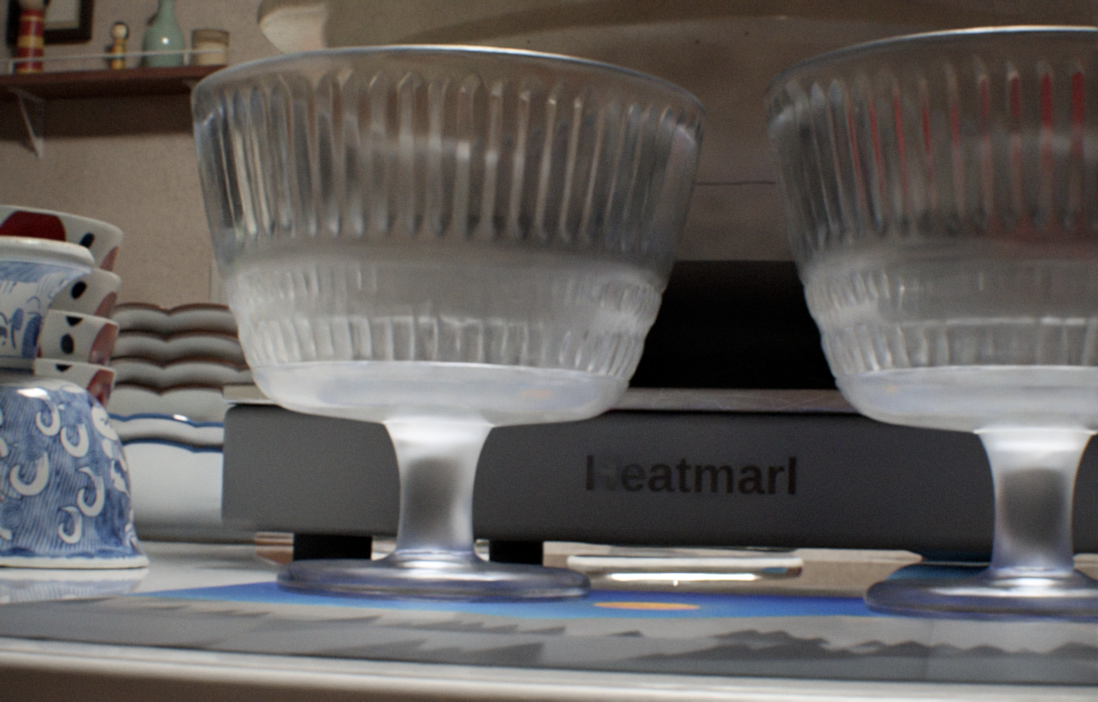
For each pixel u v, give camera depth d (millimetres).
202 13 2928
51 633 243
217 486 741
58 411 465
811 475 469
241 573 470
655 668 222
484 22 513
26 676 219
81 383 627
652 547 901
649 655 242
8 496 450
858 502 466
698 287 521
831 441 469
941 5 484
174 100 2926
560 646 254
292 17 605
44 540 452
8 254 466
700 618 327
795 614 345
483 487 487
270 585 403
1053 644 272
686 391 478
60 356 621
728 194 492
